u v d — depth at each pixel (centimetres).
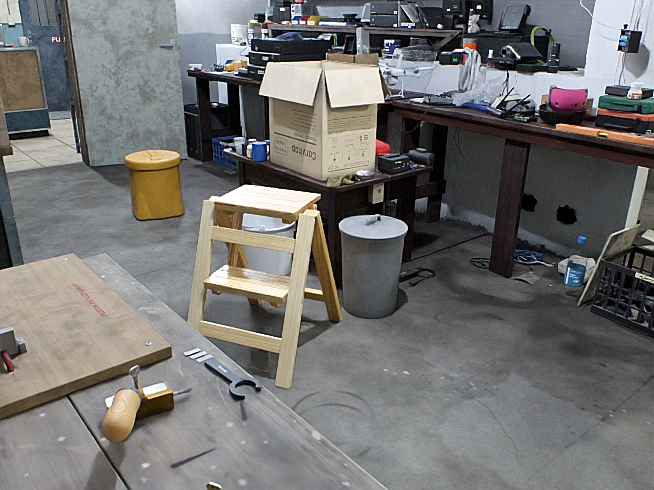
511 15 352.7
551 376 218.8
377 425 191.2
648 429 190.7
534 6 363.9
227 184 460.1
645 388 212.2
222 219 230.3
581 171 307.6
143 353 81.5
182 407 73.3
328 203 274.8
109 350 82.1
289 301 208.7
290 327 208.5
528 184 334.3
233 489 60.7
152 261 314.9
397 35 453.6
